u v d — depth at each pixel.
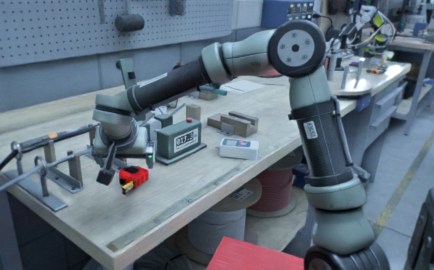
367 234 0.474
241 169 0.958
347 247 0.466
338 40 2.045
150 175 0.915
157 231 0.723
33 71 1.171
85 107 1.334
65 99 1.264
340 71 2.045
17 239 1.289
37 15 1.115
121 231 0.710
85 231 0.707
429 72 5.074
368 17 2.060
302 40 0.461
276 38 0.472
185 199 0.817
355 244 0.466
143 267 1.511
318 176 0.487
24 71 1.149
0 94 1.111
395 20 4.646
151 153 0.725
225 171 0.948
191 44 1.726
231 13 1.879
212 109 1.410
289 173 1.953
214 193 0.859
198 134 1.048
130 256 0.679
